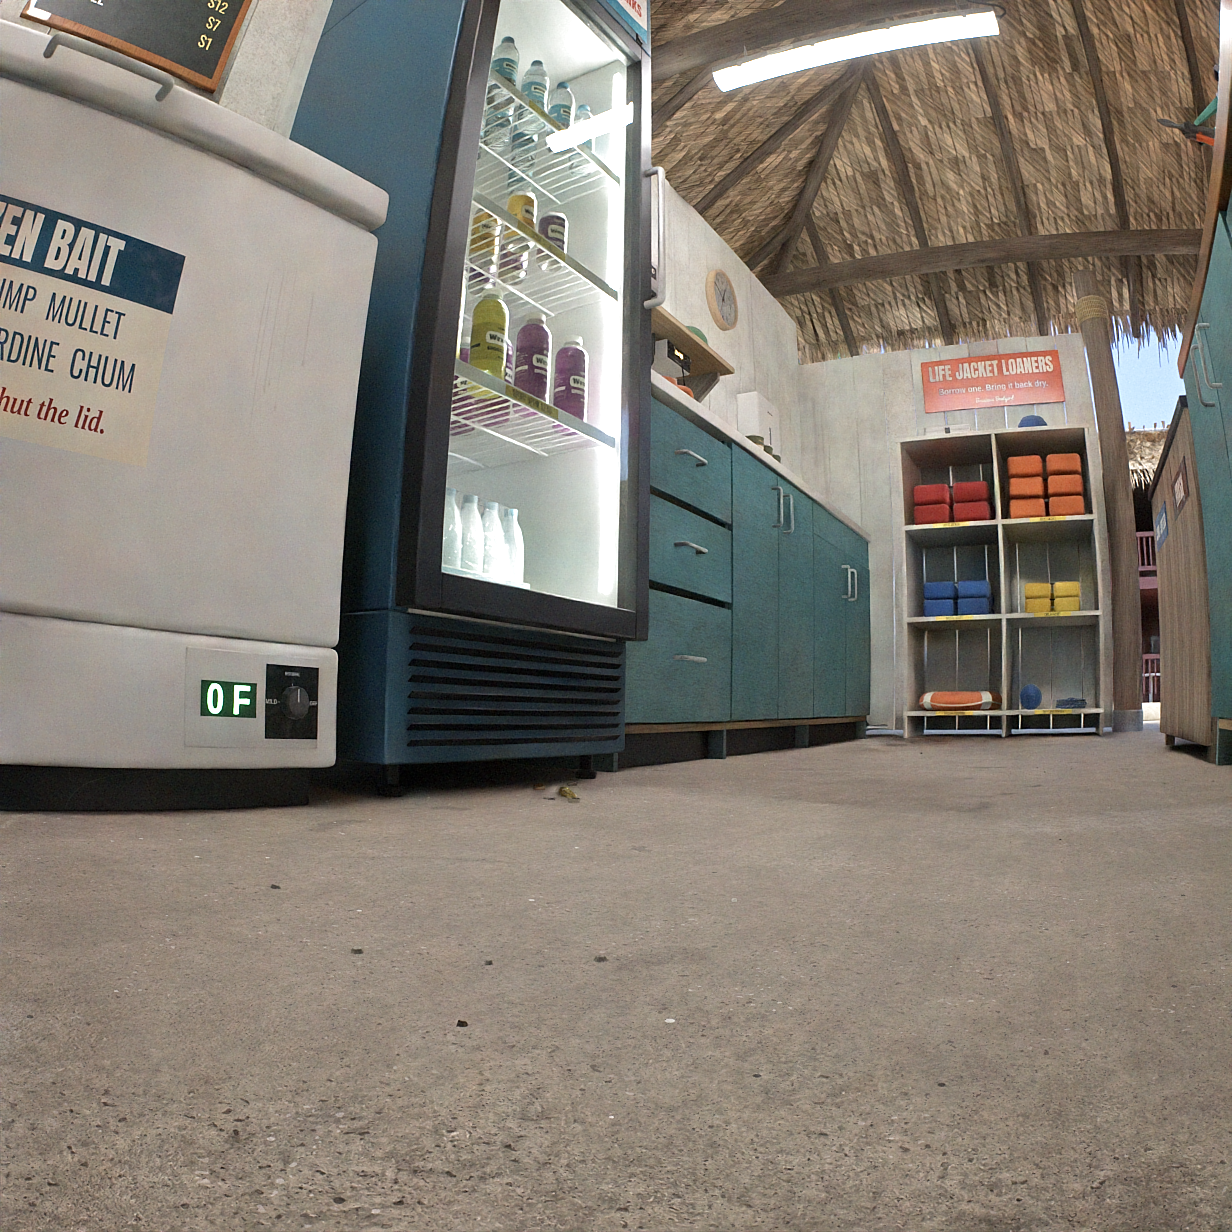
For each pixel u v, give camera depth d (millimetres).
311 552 999
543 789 1390
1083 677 3656
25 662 645
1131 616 3406
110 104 665
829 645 3115
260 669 922
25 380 631
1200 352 1102
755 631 2462
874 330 5077
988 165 3772
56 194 625
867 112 3851
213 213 831
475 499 1562
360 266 1058
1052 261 4052
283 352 950
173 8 1244
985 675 3987
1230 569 1174
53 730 672
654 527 1950
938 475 4212
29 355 631
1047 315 4361
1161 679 2216
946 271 4491
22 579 643
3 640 621
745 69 2546
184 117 755
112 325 725
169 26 1250
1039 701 3455
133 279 742
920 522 3778
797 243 4768
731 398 3868
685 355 3009
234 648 893
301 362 977
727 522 2316
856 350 5149
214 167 821
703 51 2669
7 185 561
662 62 2767
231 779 908
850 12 2308
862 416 4496
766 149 3895
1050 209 3799
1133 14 2506
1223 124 649
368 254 1070
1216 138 704
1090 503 3420
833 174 4271
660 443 1990
